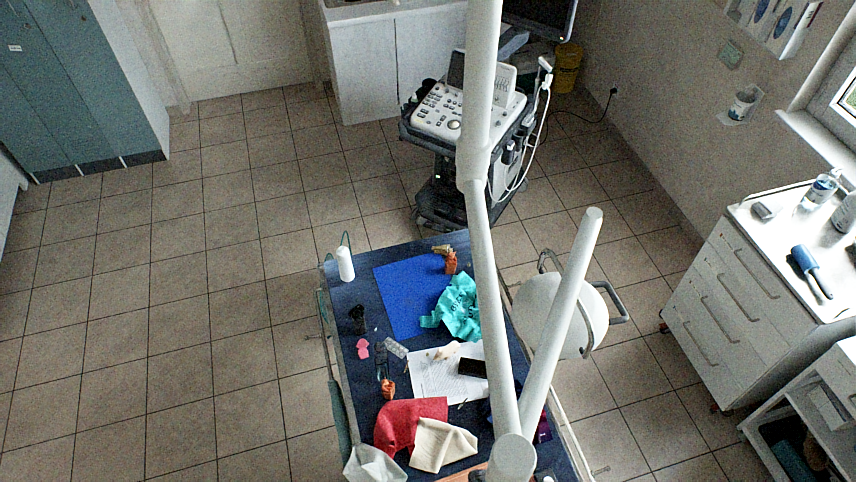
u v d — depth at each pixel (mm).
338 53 3368
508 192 3200
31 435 2462
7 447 2428
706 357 2393
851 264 1957
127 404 2555
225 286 2968
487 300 696
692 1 2771
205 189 3415
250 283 2983
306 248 3134
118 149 3383
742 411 2560
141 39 3406
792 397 2102
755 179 2635
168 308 2879
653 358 2725
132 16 3290
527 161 3597
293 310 2878
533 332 1037
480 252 744
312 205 3339
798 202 2142
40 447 2430
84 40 2848
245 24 3649
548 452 1691
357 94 3634
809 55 2217
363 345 1897
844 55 2176
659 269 3064
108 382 2621
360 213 3305
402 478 1638
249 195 3386
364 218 3278
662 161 3302
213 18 3558
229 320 2837
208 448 2433
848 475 1926
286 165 3554
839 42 2140
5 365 2671
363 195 3395
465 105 737
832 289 1889
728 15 2482
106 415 2522
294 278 3004
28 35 2753
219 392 2595
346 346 1910
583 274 788
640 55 3277
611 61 3585
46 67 2894
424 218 3211
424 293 2046
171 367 2672
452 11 3379
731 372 2304
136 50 3400
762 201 2079
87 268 3034
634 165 3582
